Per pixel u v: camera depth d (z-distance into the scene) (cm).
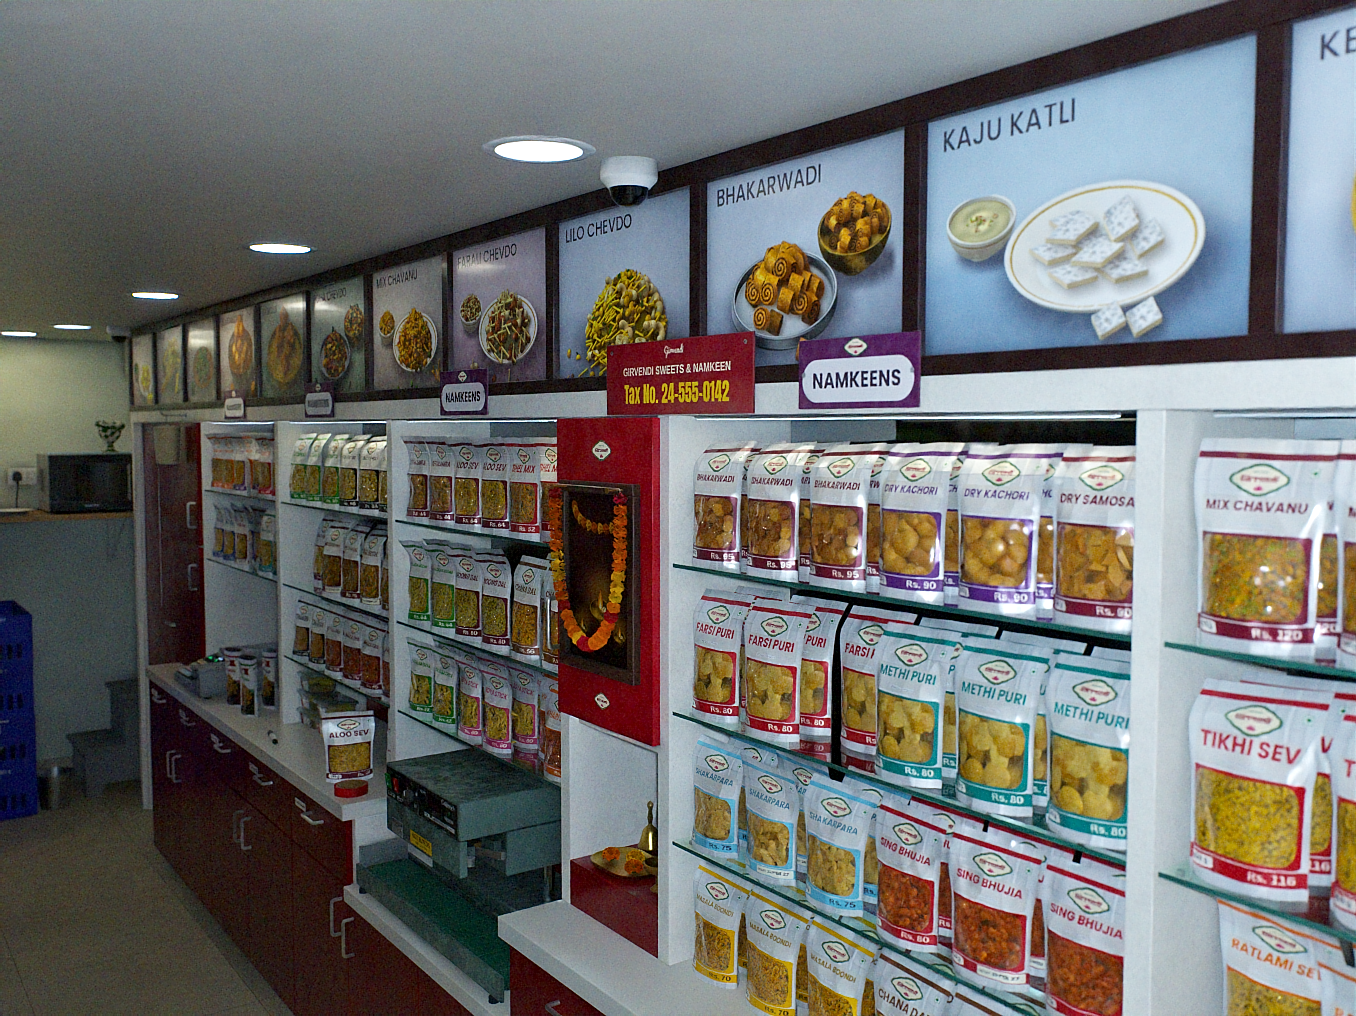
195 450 473.6
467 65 152.5
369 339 328.1
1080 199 146.1
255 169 214.2
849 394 176.6
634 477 222.1
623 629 226.3
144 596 576.5
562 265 245.9
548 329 248.5
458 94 165.7
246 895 396.9
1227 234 131.2
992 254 157.2
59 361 628.8
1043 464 157.8
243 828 397.1
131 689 619.1
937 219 164.6
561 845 280.3
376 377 328.0
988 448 167.5
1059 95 148.0
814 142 181.5
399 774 290.7
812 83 160.2
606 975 218.3
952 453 171.0
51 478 581.3
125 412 648.6
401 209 253.4
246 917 397.8
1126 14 133.4
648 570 219.5
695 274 207.0
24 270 353.1
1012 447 163.9
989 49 145.8
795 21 135.8
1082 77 143.6
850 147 177.6
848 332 179.3
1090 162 144.8
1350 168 120.6
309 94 165.8
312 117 178.2
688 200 210.4
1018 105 153.0
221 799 417.8
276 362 397.1
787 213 189.5
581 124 182.1
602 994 212.6
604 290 233.4
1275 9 124.5
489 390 270.6
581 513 237.2
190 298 429.5
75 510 588.1
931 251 165.6
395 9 132.0
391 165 210.8
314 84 161.0
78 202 245.9
